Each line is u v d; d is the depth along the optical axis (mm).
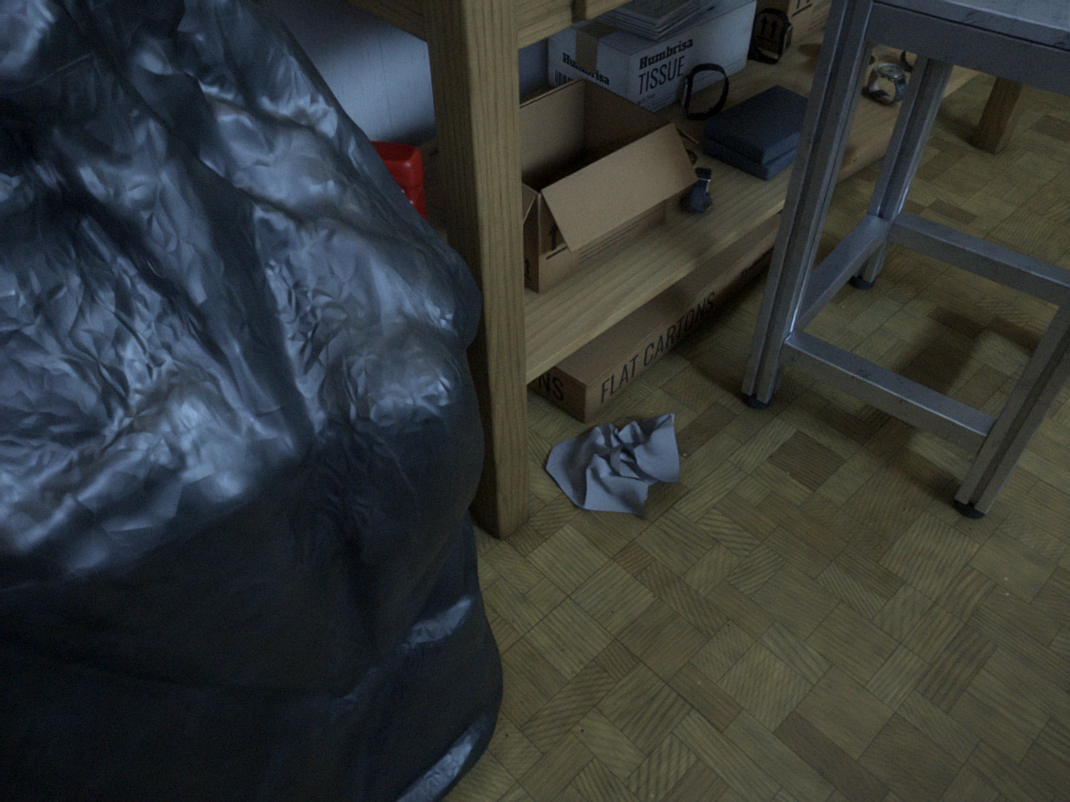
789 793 906
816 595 1062
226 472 430
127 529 412
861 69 917
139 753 544
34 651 467
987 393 1289
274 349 457
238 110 442
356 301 474
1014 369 1323
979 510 1118
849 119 958
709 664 1002
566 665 1002
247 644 523
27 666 467
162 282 407
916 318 1402
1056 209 1599
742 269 1410
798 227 1053
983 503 1108
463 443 508
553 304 1140
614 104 1219
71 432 398
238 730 610
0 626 417
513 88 711
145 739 545
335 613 594
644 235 1240
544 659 1007
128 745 535
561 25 721
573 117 1265
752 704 970
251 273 448
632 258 1205
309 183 465
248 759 634
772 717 960
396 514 516
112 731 522
